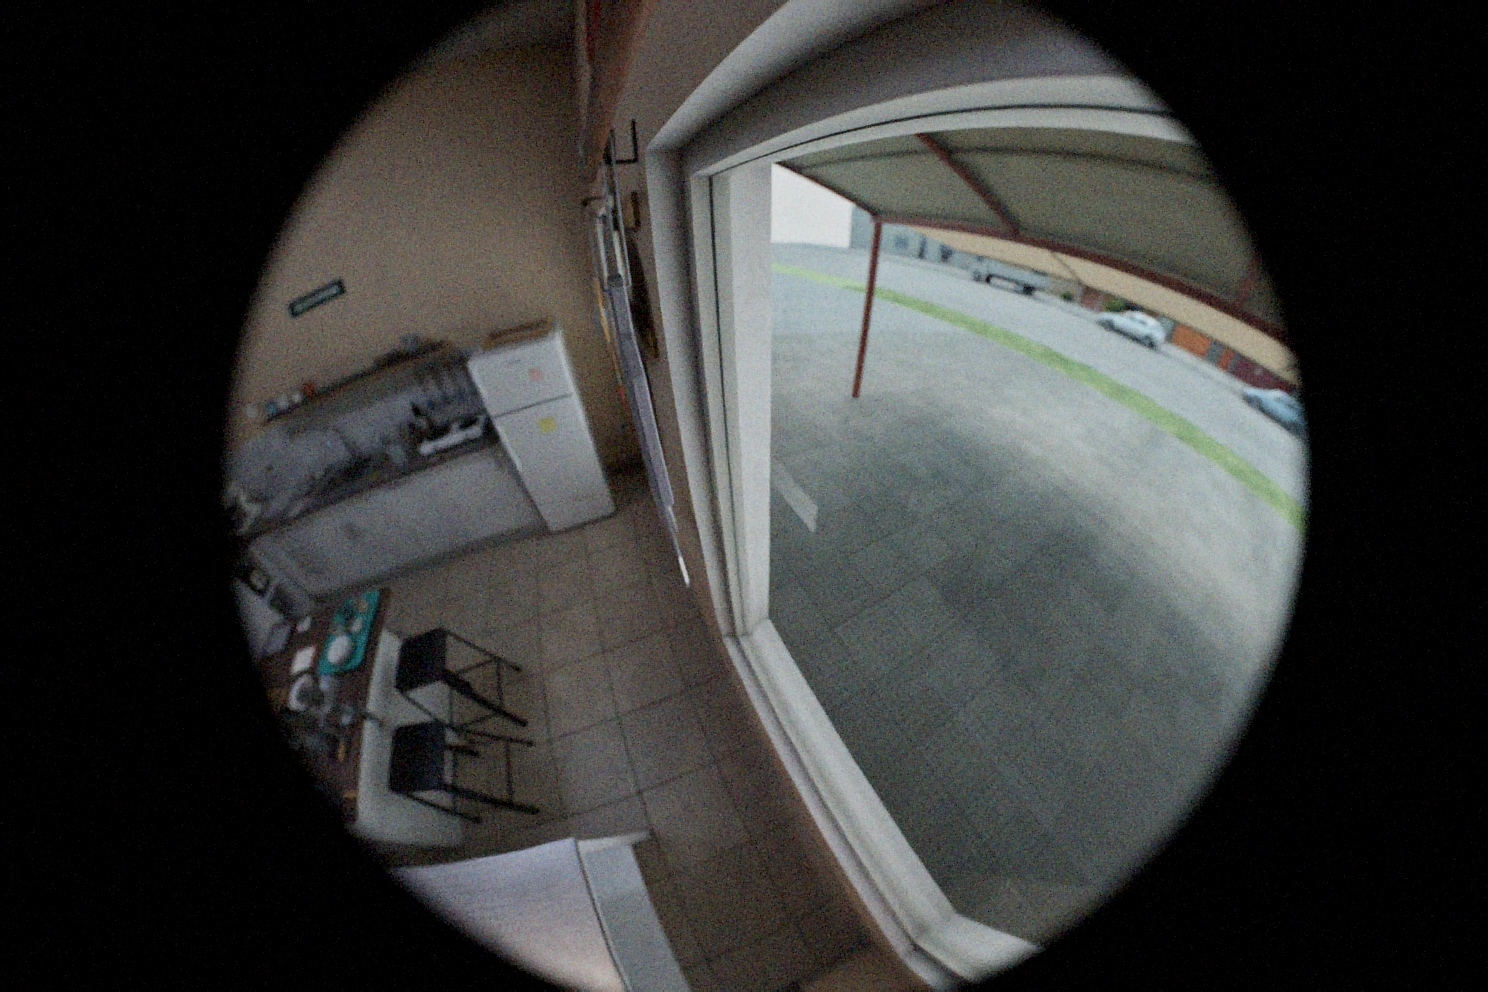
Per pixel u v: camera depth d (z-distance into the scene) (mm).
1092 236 1439
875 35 102
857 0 79
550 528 2381
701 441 691
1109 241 1364
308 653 700
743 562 931
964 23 69
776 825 1152
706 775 1320
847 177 2366
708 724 1512
